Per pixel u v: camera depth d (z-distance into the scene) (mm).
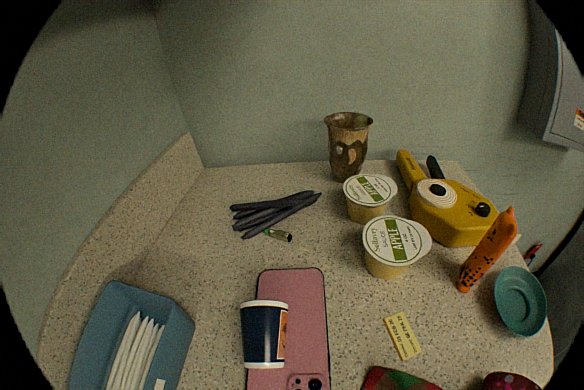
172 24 285
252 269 265
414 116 382
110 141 239
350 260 261
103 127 222
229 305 228
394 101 368
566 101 178
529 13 143
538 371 83
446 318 183
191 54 329
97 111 207
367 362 167
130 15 211
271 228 317
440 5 229
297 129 430
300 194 338
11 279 66
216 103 399
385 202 264
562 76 150
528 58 227
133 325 188
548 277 676
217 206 370
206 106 404
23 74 61
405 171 347
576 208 455
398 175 386
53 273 138
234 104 400
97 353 142
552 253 691
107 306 179
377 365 163
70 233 173
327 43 312
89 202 206
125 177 273
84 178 198
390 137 421
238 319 215
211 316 218
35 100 101
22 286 83
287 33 305
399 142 426
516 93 292
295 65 343
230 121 426
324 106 392
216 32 303
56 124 144
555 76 165
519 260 207
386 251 209
